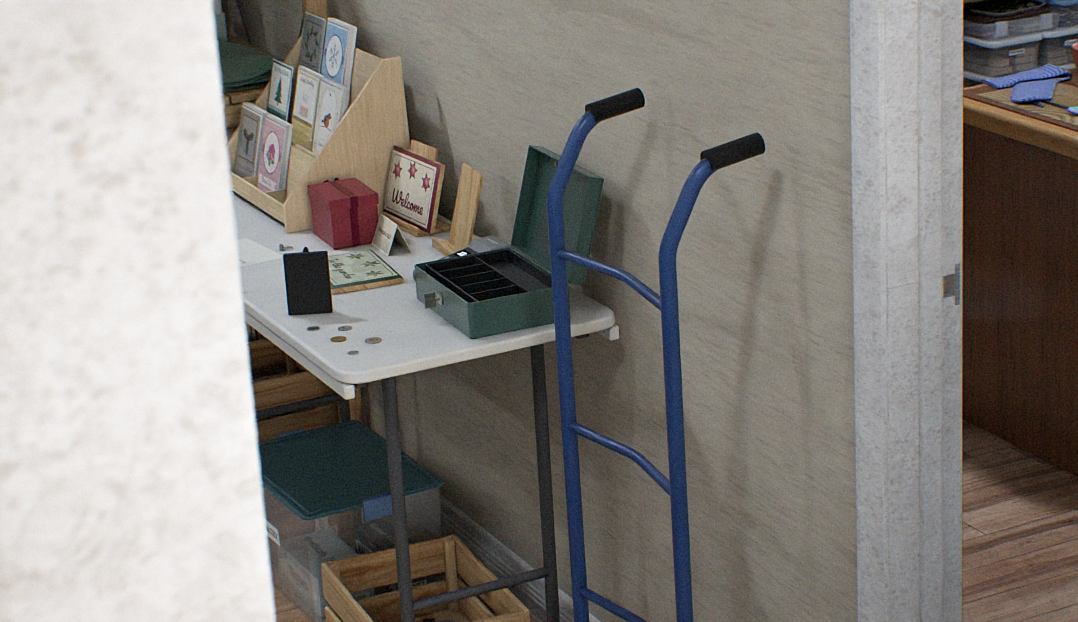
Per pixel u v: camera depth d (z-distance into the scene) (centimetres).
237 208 465.3
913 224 320.9
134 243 54.0
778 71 336.5
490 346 381.3
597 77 387.9
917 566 337.6
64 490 54.6
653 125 373.7
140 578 56.3
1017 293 509.2
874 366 326.7
